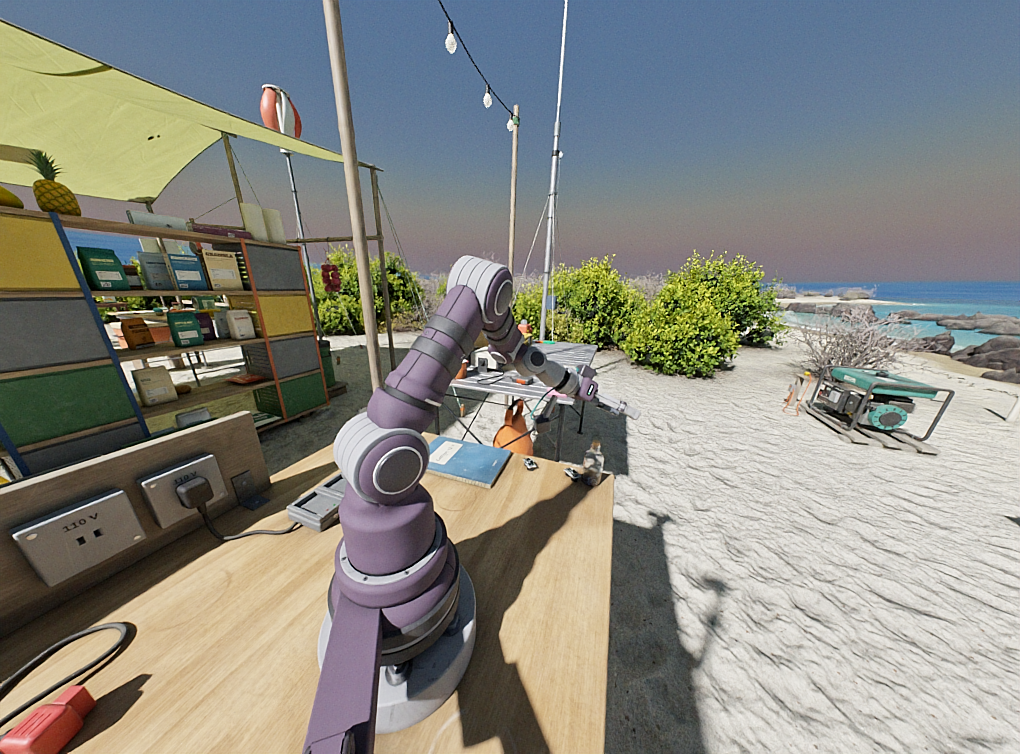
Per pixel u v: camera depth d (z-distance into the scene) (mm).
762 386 3796
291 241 2828
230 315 1958
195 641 343
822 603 1142
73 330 1362
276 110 4062
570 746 271
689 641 1008
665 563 1294
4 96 2030
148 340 1741
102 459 395
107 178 2961
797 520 1559
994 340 6797
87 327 1397
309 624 363
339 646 235
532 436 2367
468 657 322
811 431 2579
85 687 280
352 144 879
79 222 1340
